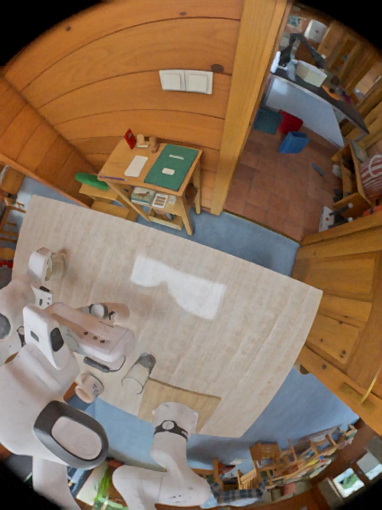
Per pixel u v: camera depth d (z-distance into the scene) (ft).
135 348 1.516
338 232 2.629
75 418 0.268
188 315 1.529
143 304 1.534
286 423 3.907
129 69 0.605
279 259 4.167
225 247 4.182
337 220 4.205
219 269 1.545
